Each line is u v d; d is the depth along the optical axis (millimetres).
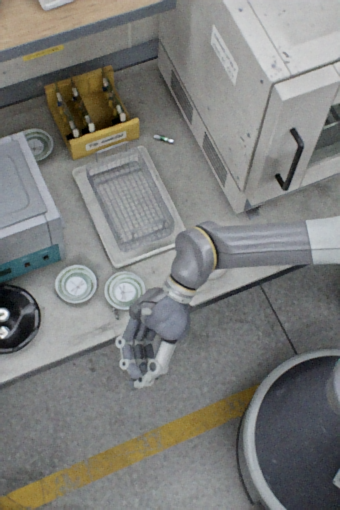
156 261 1948
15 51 1635
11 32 1643
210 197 2030
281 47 1535
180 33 1888
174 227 1985
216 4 1615
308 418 2448
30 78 2147
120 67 2180
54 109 2110
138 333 1515
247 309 2872
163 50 2062
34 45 1643
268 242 1349
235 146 1808
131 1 1693
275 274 1953
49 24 1657
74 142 1992
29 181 1751
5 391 2706
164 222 1879
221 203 2025
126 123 2023
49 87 2057
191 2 1746
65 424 2669
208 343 2811
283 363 2524
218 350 2802
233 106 1729
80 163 2054
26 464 2610
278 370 2510
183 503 2581
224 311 2864
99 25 1673
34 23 1656
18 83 2142
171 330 1443
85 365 2757
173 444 2657
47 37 1639
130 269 1936
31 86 2140
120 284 1908
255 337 2829
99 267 1934
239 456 2532
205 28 1721
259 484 2363
